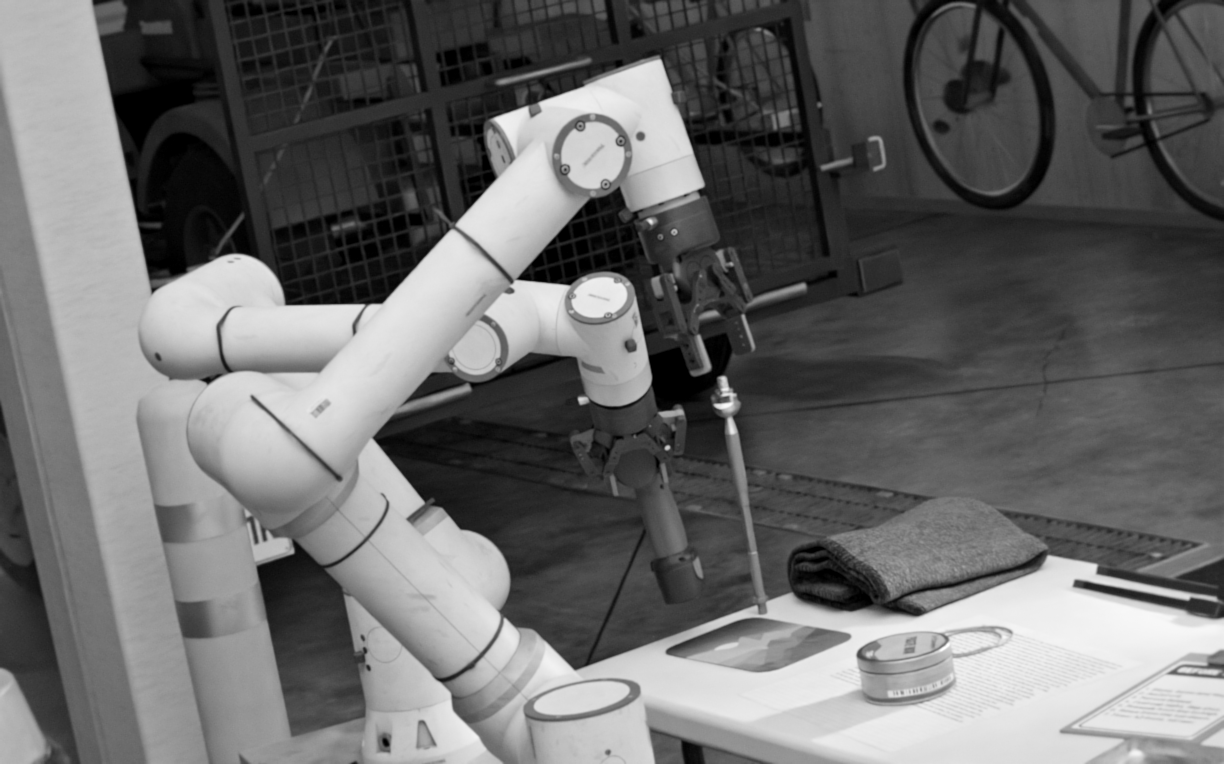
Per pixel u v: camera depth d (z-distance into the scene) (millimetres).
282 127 7107
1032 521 7199
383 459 3995
